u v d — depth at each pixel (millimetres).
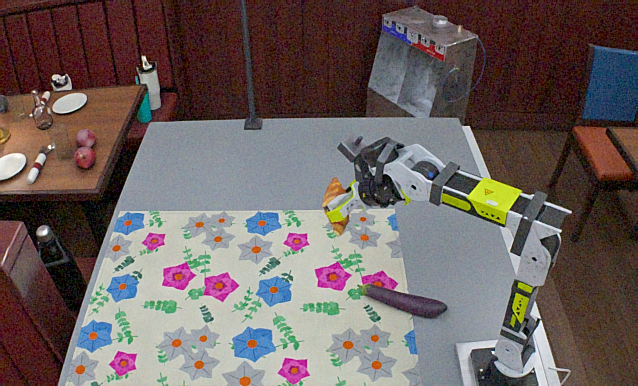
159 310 1241
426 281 1307
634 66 2256
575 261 2371
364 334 1188
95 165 1789
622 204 2677
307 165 1675
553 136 3192
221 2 2667
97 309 1236
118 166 2575
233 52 2865
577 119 2434
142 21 2511
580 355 1958
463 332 1181
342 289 1293
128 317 1221
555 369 1055
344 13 2730
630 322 2058
